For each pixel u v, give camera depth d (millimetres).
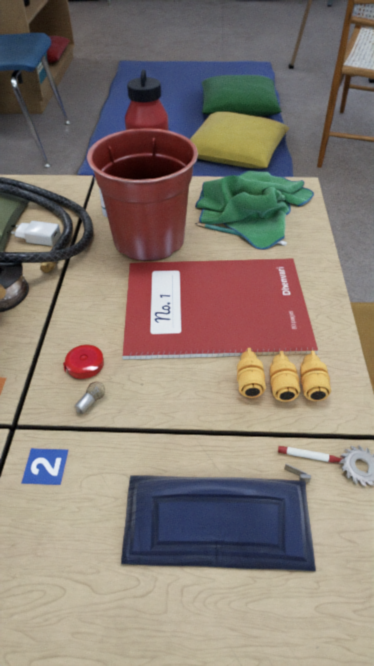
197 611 484
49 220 935
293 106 2913
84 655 460
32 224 882
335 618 477
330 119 2292
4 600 493
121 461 594
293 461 591
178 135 813
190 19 4081
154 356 699
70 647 464
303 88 3089
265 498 530
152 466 589
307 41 3677
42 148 2417
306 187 999
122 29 3931
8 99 2848
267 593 494
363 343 1067
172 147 831
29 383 690
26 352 713
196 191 995
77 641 468
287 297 772
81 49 3632
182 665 453
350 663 452
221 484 540
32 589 499
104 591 497
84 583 502
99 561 517
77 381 677
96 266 841
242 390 646
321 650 460
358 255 1969
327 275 817
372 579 501
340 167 2432
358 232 2071
